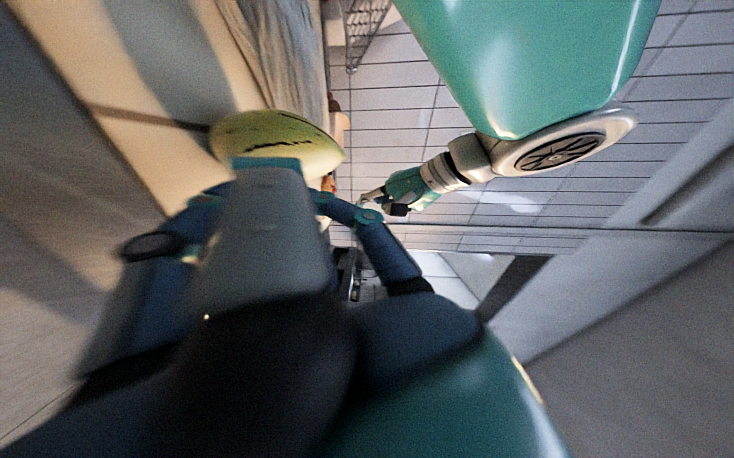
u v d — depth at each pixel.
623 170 0.595
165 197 0.095
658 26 0.412
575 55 0.062
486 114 0.087
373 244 0.061
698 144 0.537
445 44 0.060
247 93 0.154
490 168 0.141
